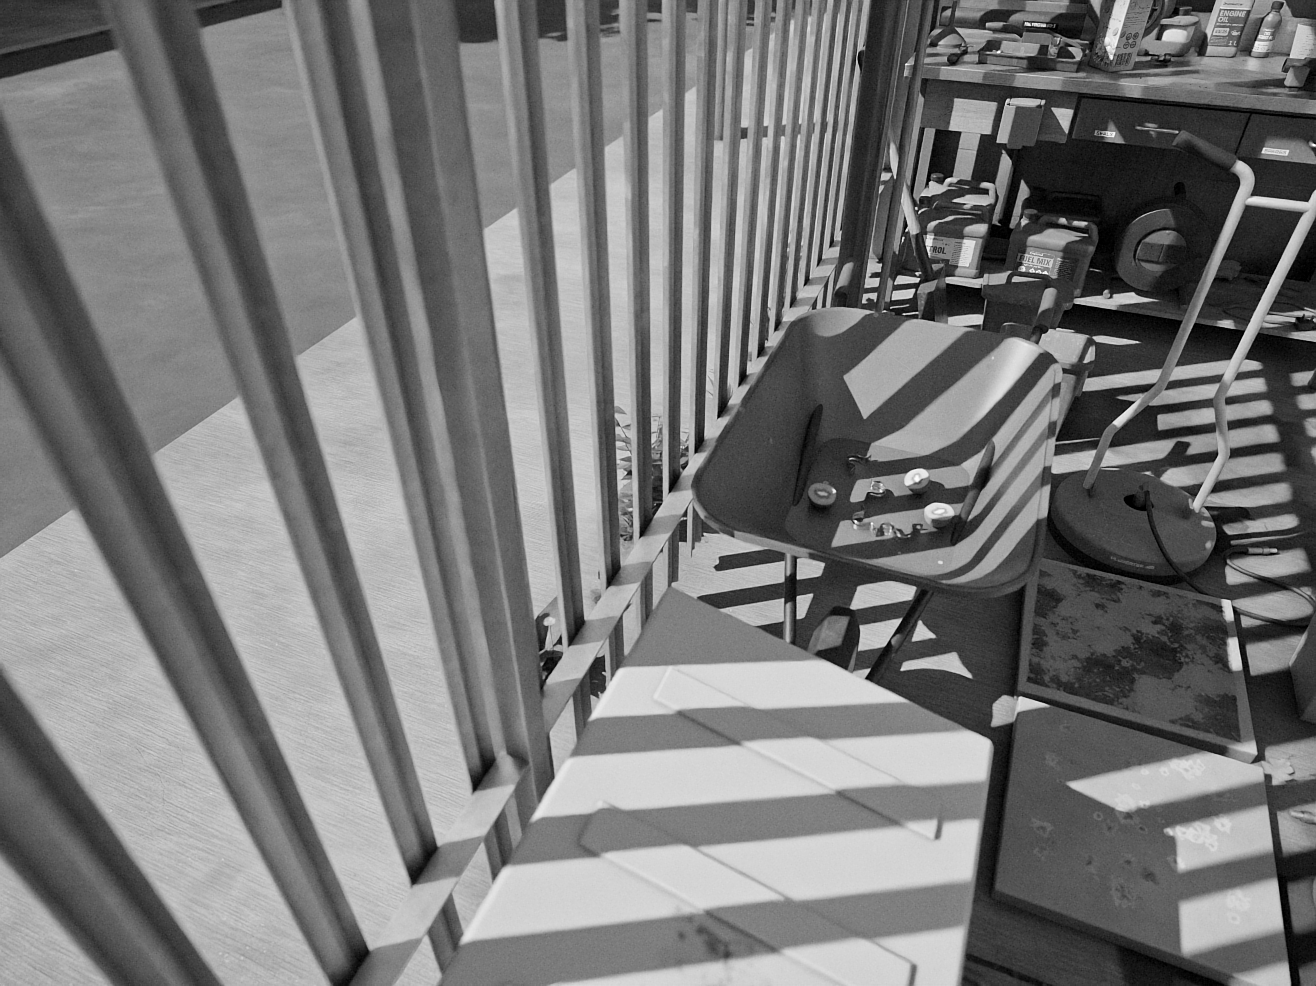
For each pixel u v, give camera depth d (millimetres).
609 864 999
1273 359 3007
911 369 2017
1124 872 1540
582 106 1127
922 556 1740
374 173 792
